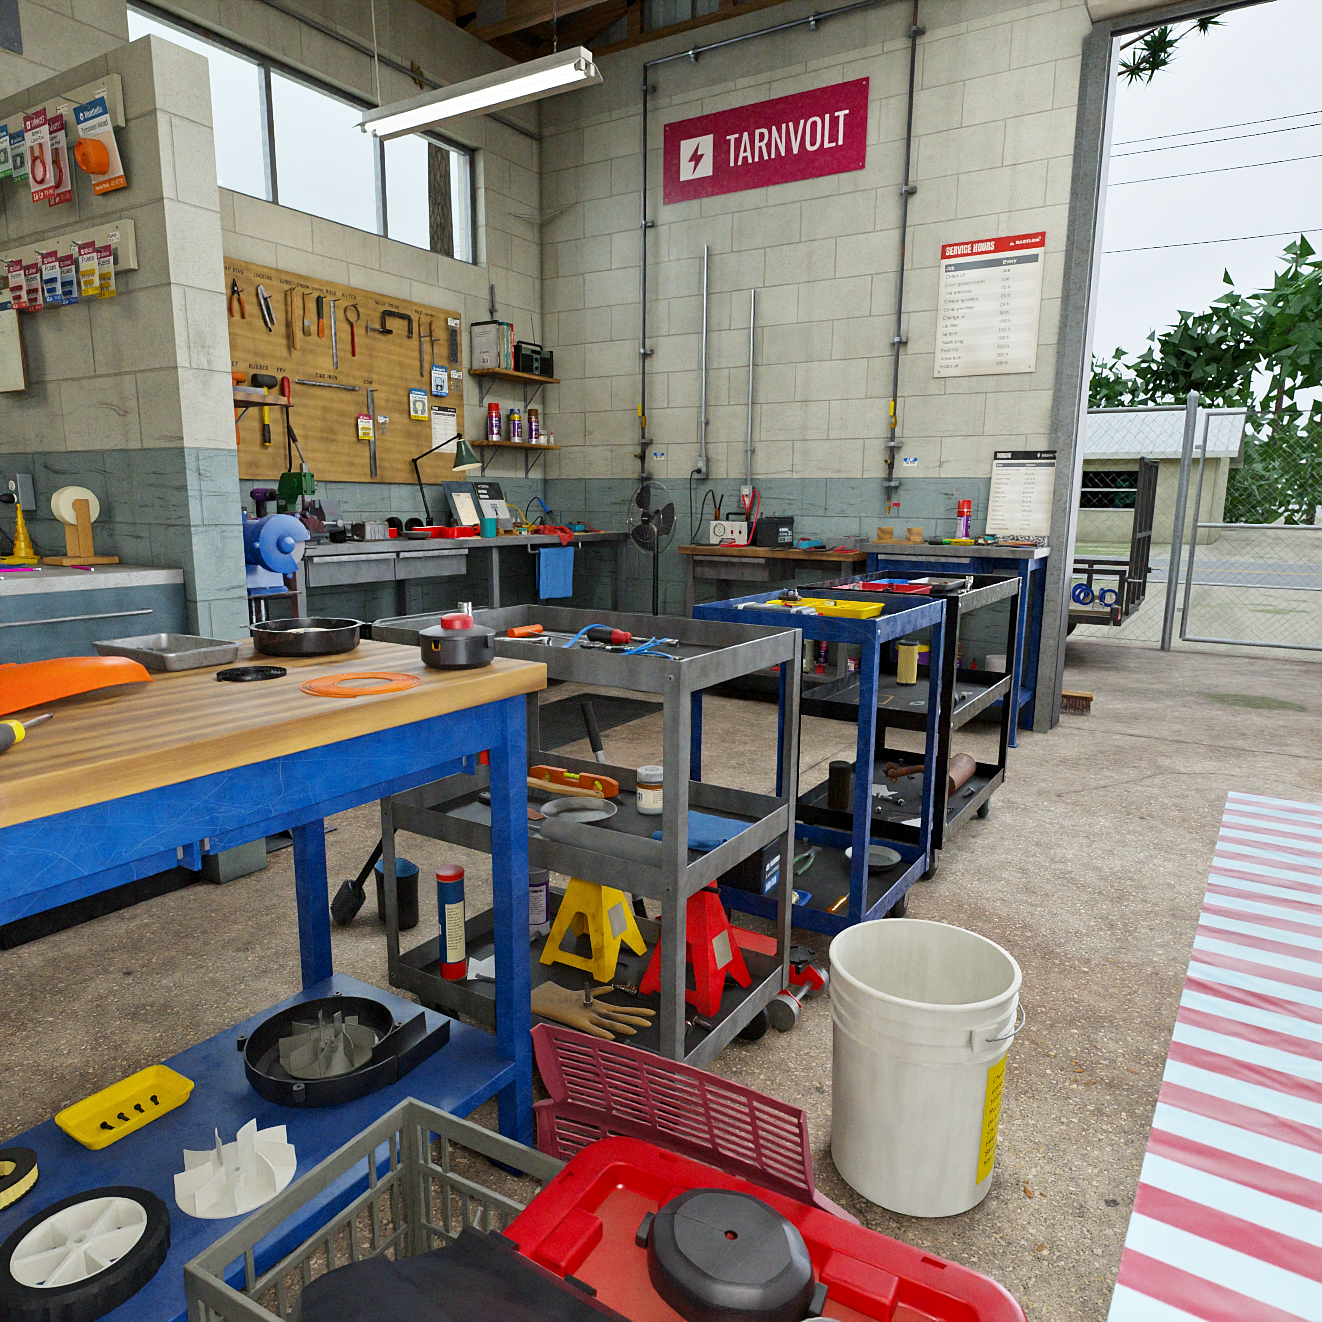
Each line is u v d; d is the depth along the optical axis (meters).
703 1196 0.924
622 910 1.991
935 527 4.756
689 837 1.727
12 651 2.196
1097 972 2.225
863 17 4.566
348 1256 1.371
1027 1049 1.909
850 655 5.105
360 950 2.293
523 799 1.455
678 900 1.483
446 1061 1.511
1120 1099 1.752
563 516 6.004
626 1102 1.085
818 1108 1.716
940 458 4.691
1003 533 4.525
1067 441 4.280
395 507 5.030
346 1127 1.351
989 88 4.320
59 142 2.448
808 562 5.102
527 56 5.734
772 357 5.084
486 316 5.452
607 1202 1.008
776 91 4.852
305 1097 1.358
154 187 2.344
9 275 2.604
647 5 5.388
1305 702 5.305
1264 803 1.021
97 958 2.239
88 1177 1.247
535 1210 0.960
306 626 1.606
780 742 2.699
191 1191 1.212
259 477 4.310
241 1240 1.036
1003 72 4.280
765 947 2.061
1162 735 4.512
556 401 5.896
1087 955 2.308
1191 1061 0.547
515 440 5.530
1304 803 1.023
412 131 4.077
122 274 2.472
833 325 4.878
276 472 4.381
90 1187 1.229
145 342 2.464
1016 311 4.397
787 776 1.846
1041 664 4.487
